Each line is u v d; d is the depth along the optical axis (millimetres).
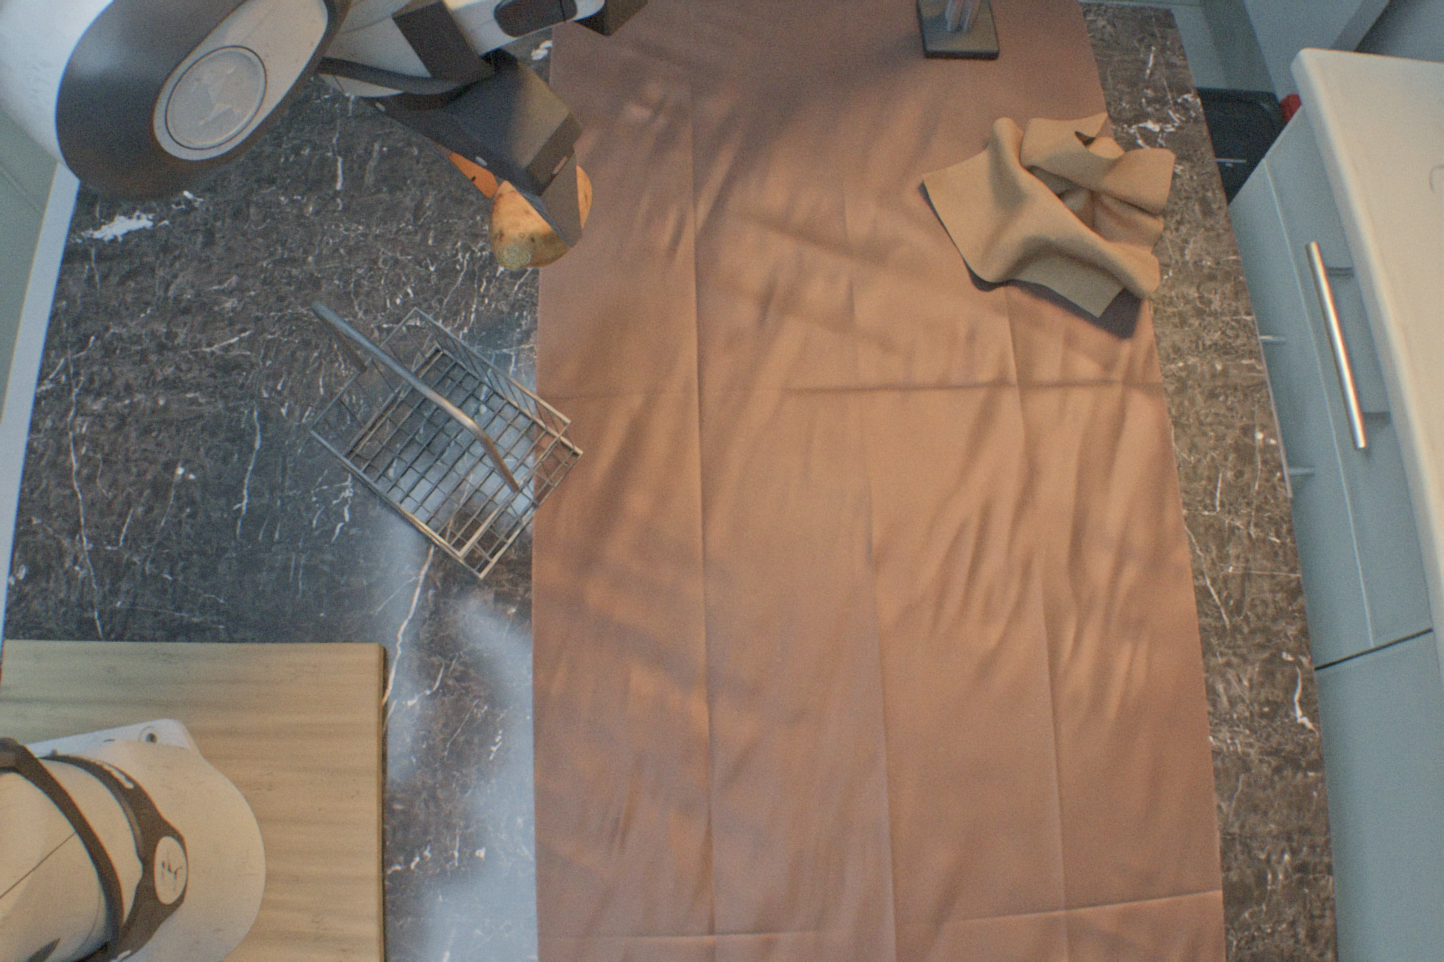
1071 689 698
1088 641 708
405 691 693
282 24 317
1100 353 769
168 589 709
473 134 465
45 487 730
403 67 405
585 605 711
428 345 765
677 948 648
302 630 703
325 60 382
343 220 795
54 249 793
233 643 687
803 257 787
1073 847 668
